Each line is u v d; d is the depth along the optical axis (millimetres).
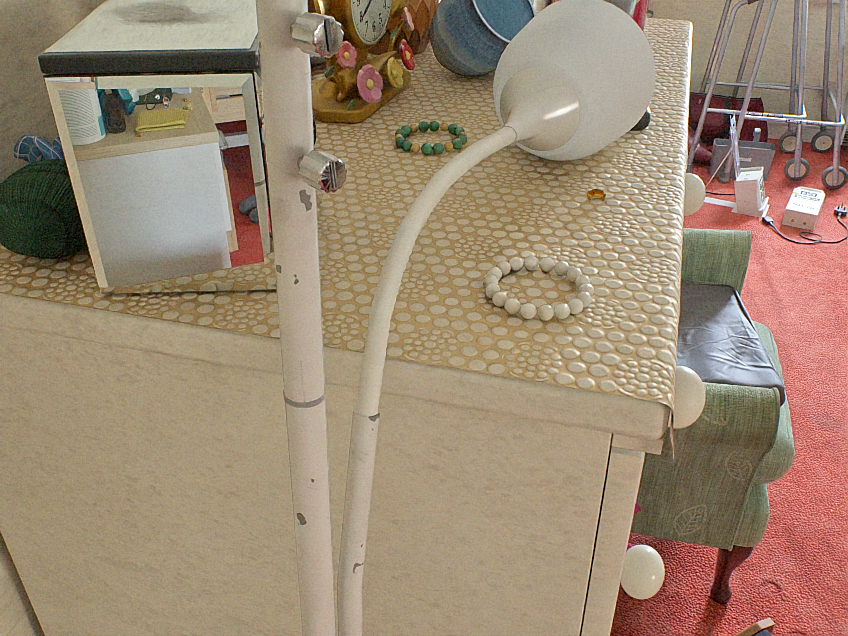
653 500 1608
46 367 537
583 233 559
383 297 427
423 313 478
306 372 369
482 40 777
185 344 480
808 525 1955
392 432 482
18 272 520
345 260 530
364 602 580
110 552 635
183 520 586
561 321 471
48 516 631
